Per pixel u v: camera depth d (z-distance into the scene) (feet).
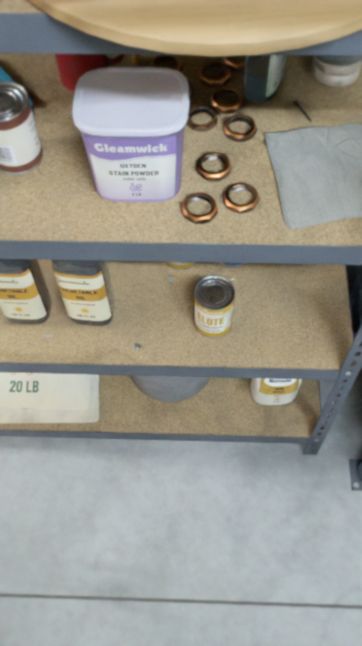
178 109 2.806
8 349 4.290
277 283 4.502
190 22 1.921
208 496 5.441
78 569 5.180
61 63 3.432
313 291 4.466
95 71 2.924
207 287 4.085
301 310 4.395
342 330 4.315
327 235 3.071
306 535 5.275
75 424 5.352
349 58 3.461
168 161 2.940
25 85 3.601
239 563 5.180
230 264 4.550
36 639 4.942
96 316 4.225
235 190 3.211
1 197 3.217
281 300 4.435
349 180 3.199
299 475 5.514
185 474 5.535
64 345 4.297
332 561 5.175
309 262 3.160
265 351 4.250
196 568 5.167
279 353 4.241
